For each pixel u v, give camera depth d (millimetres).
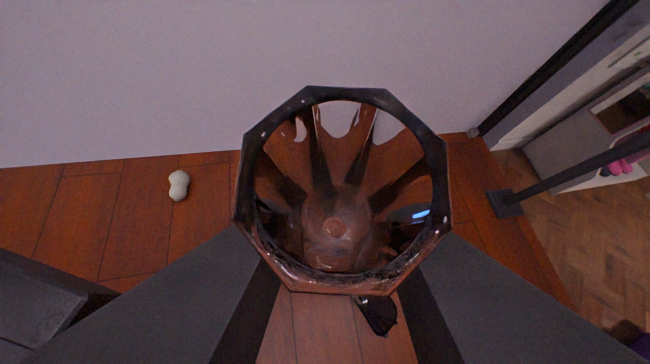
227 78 318
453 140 549
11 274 93
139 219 386
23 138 347
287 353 332
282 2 248
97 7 224
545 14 317
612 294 1268
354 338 350
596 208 1513
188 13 241
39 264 111
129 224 381
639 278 1331
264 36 276
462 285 57
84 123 343
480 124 543
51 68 266
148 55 272
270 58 303
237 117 387
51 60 258
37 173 398
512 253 441
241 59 297
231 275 60
